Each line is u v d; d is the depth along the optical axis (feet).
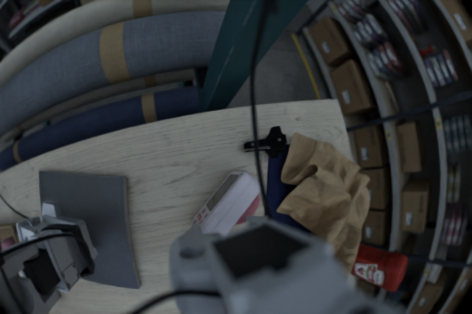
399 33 2.554
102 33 0.696
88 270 0.354
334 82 4.400
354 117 4.613
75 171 0.579
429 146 2.679
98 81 0.856
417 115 2.976
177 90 2.105
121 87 1.956
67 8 2.724
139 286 0.575
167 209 0.688
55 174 0.508
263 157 0.836
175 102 2.059
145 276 0.610
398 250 2.890
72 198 0.528
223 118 0.803
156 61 0.935
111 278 0.525
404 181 3.050
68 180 0.531
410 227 2.501
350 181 0.862
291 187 0.847
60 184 0.513
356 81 3.621
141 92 3.461
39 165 0.501
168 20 0.823
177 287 0.188
